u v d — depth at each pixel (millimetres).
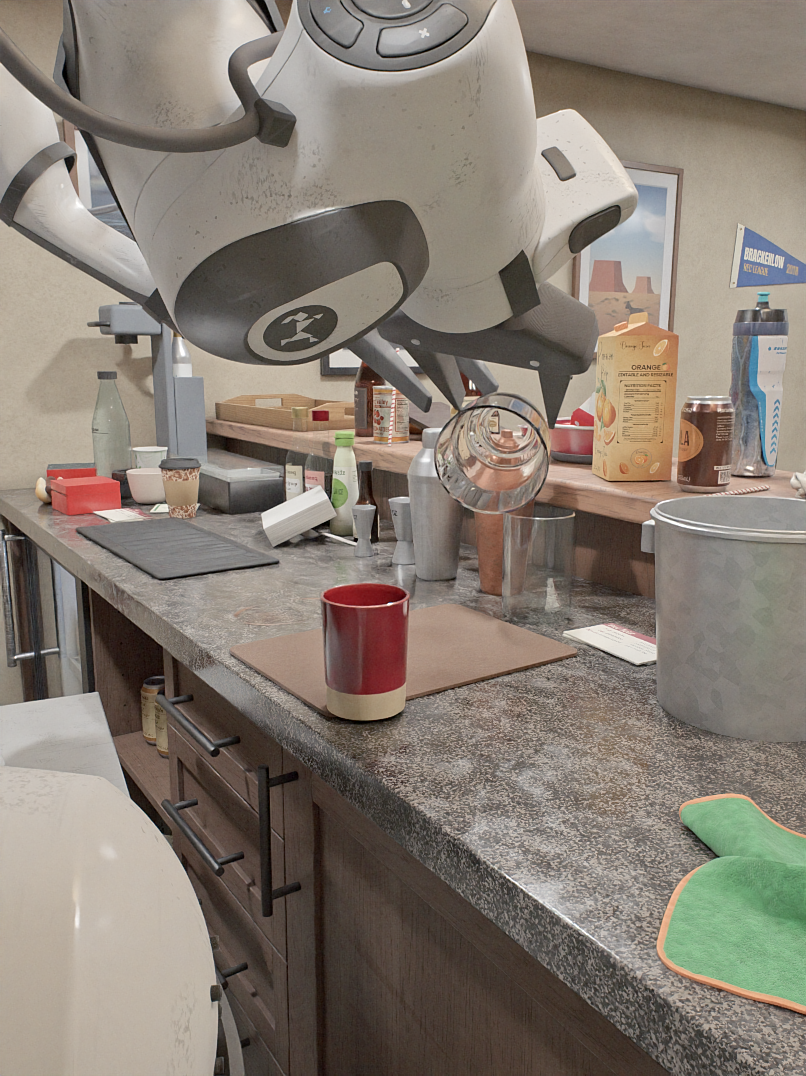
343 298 372
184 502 1832
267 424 2169
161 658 1831
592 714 859
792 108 3556
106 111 385
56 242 875
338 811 889
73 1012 142
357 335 400
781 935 536
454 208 371
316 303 368
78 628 1808
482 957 717
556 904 568
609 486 1232
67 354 2255
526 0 2440
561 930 555
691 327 3458
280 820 1014
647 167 3173
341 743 796
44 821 163
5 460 2218
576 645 1059
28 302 2189
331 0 318
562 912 560
